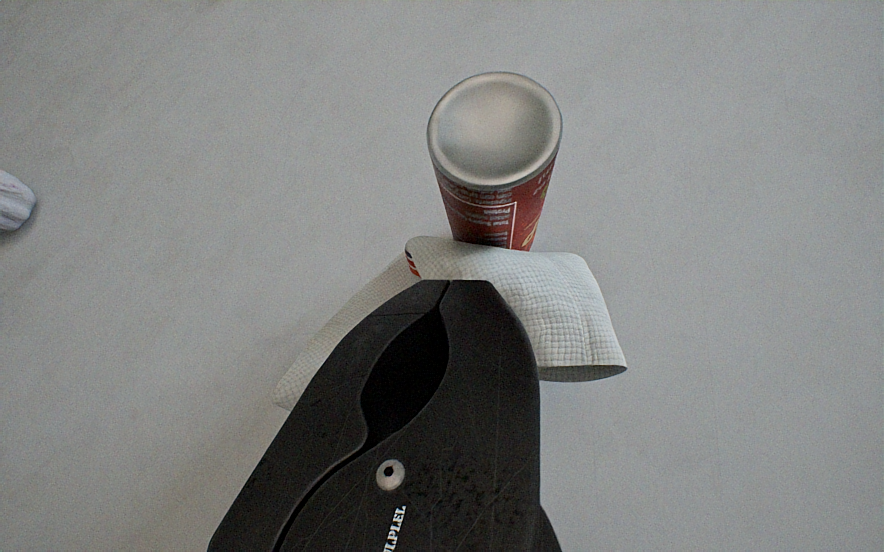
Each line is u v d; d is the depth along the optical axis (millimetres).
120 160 314
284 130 296
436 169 136
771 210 225
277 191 282
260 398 242
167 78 331
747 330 210
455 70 286
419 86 288
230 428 240
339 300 252
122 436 250
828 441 191
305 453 80
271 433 235
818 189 224
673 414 205
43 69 360
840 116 233
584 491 202
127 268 285
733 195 230
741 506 190
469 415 82
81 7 376
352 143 283
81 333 276
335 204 272
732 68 252
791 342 205
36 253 302
